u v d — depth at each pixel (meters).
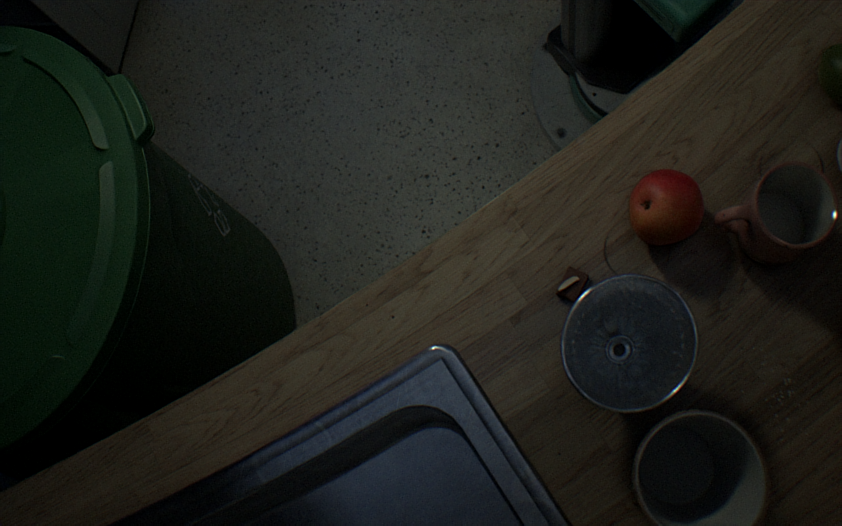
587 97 1.521
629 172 0.706
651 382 0.545
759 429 0.541
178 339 1.069
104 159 0.995
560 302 0.668
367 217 1.696
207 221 1.272
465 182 1.657
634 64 1.495
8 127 1.080
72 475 0.732
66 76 1.087
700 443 0.552
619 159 0.717
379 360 0.700
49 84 1.094
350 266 1.650
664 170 0.644
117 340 0.887
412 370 0.681
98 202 0.964
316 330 0.737
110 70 2.077
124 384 0.973
